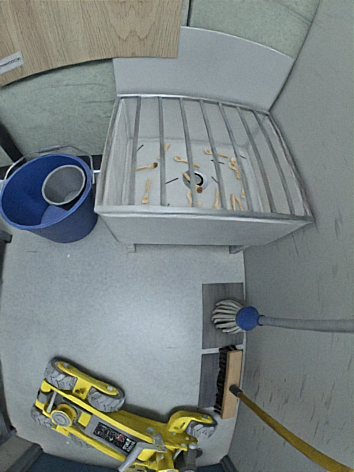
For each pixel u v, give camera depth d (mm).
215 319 655
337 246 277
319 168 317
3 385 557
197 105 485
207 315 687
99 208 346
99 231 791
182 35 285
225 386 529
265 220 355
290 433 178
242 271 741
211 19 231
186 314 692
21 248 765
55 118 555
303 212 365
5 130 555
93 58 348
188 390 595
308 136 332
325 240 316
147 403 577
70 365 588
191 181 365
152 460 369
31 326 663
